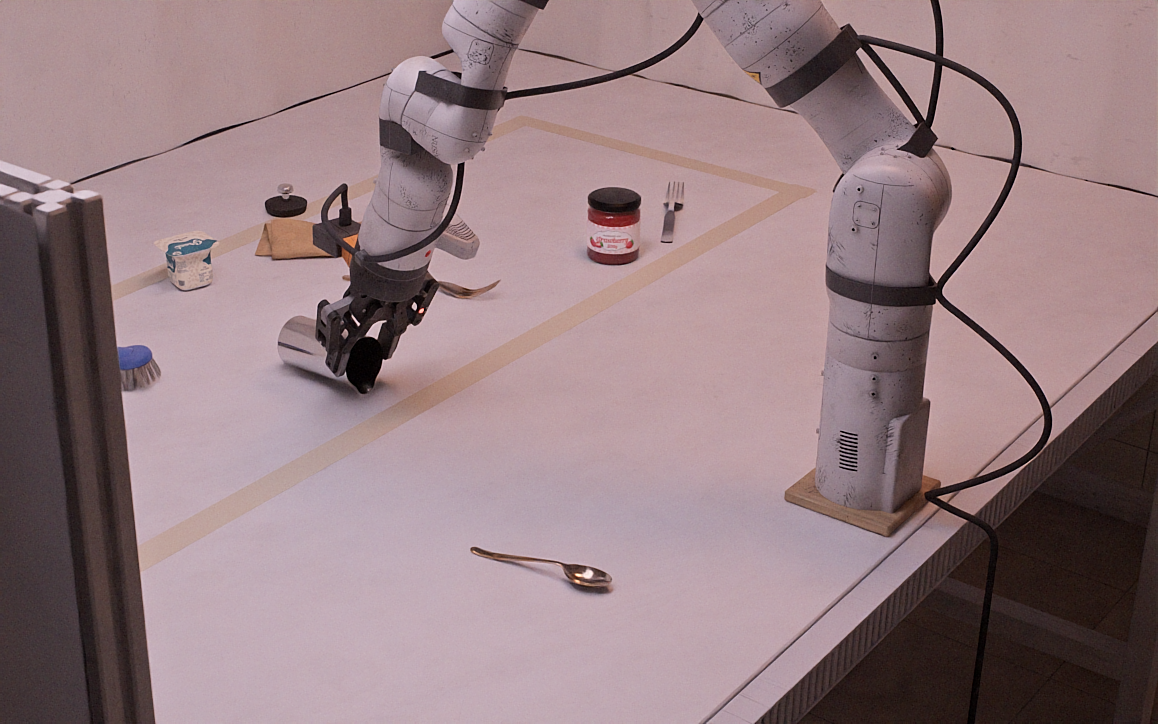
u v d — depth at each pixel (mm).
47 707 886
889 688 2980
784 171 2531
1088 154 2507
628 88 2859
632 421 1857
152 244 2255
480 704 1427
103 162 2483
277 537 1644
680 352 2005
